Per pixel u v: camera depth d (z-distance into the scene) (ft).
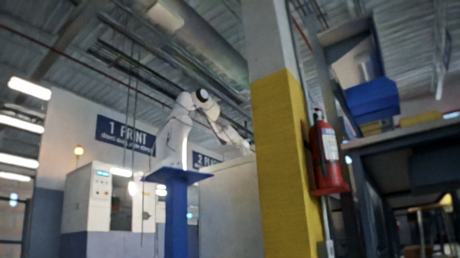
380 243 7.971
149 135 15.640
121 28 13.735
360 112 4.939
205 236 5.359
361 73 5.542
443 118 3.183
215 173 5.501
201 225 5.480
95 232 8.741
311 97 24.429
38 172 10.259
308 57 19.149
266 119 3.829
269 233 3.473
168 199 4.920
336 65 5.399
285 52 3.925
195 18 10.943
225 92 17.774
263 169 3.707
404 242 23.170
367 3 14.193
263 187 3.654
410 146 3.583
